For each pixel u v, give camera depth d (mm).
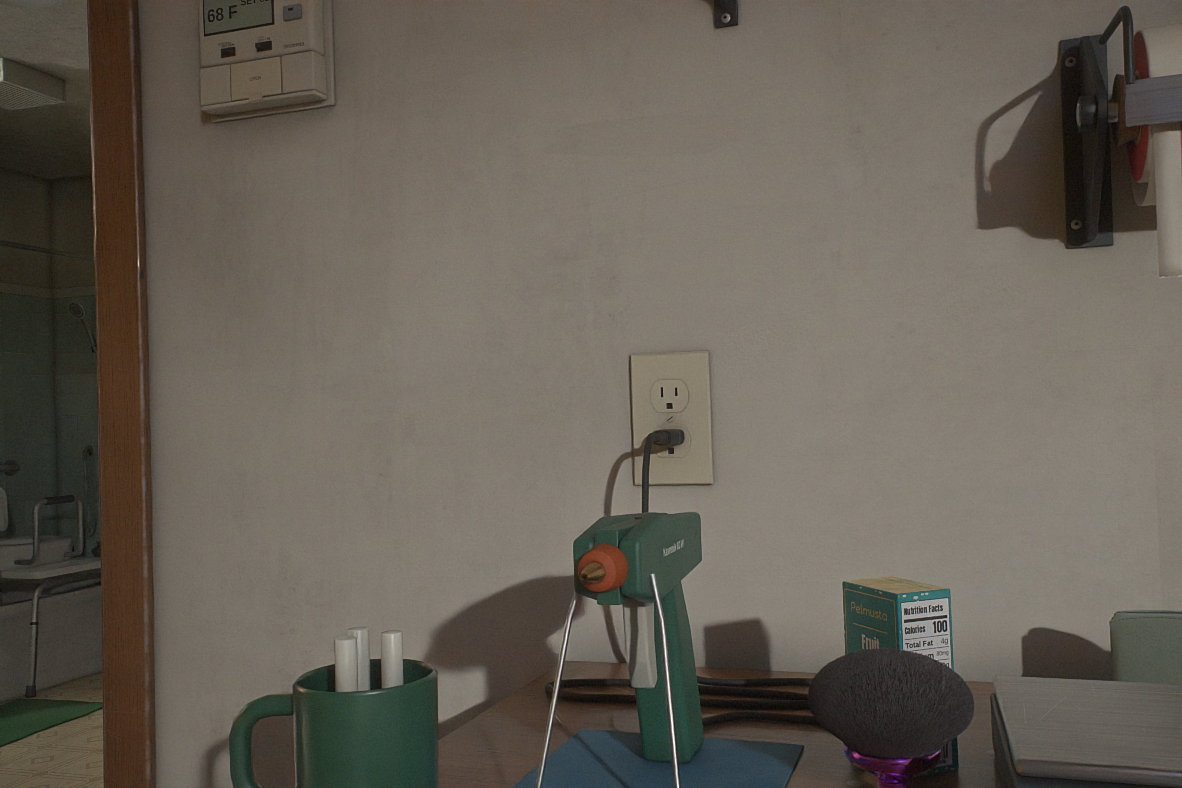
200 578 1057
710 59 890
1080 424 793
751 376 875
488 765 640
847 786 585
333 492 1007
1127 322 783
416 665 553
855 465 846
